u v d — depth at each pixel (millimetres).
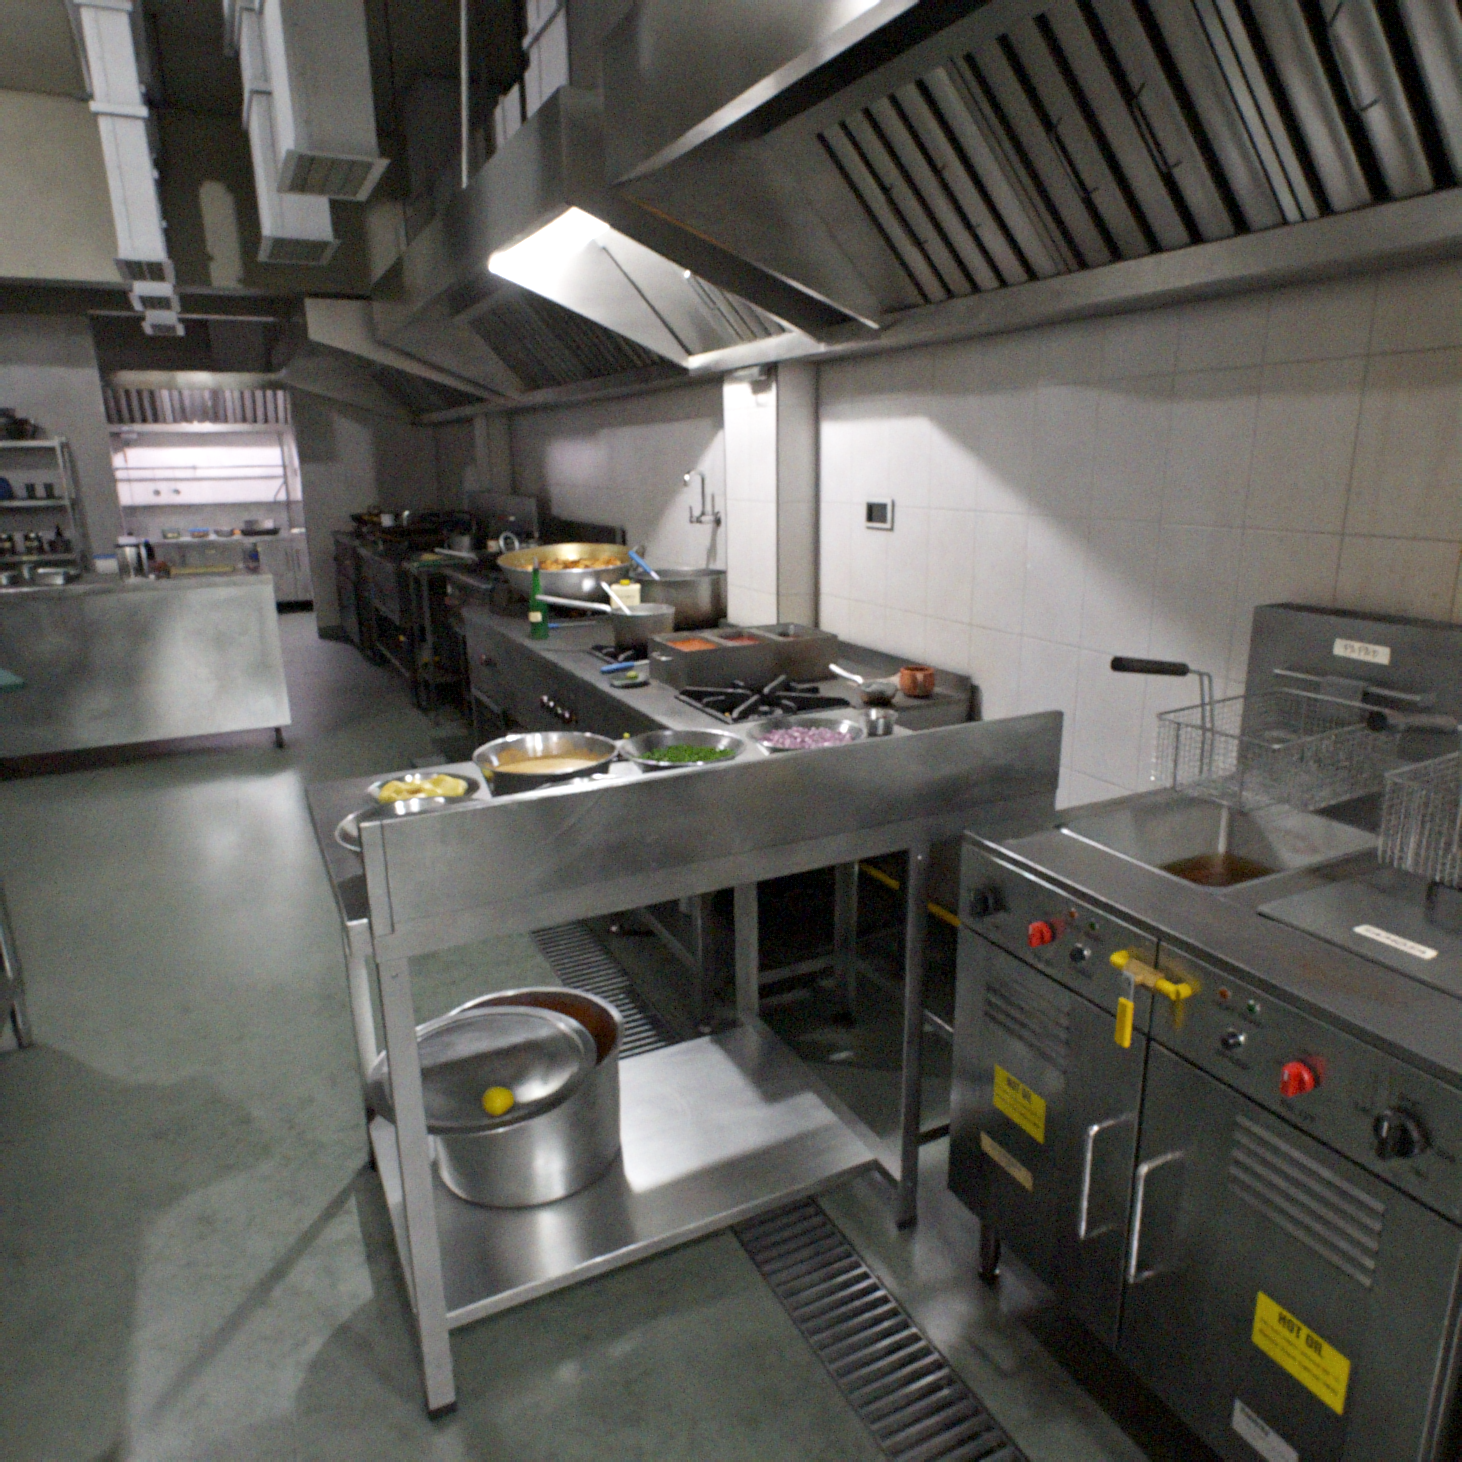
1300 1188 1186
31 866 3864
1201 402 2045
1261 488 1952
